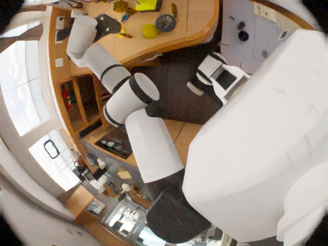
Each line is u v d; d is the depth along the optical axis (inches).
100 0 10.93
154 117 8.58
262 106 2.13
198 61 39.21
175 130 46.72
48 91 29.96
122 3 11.18
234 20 16.06
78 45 7.07
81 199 49.40
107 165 40.03
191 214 4.47
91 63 7.72
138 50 17.62
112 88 8.91
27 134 23.31
